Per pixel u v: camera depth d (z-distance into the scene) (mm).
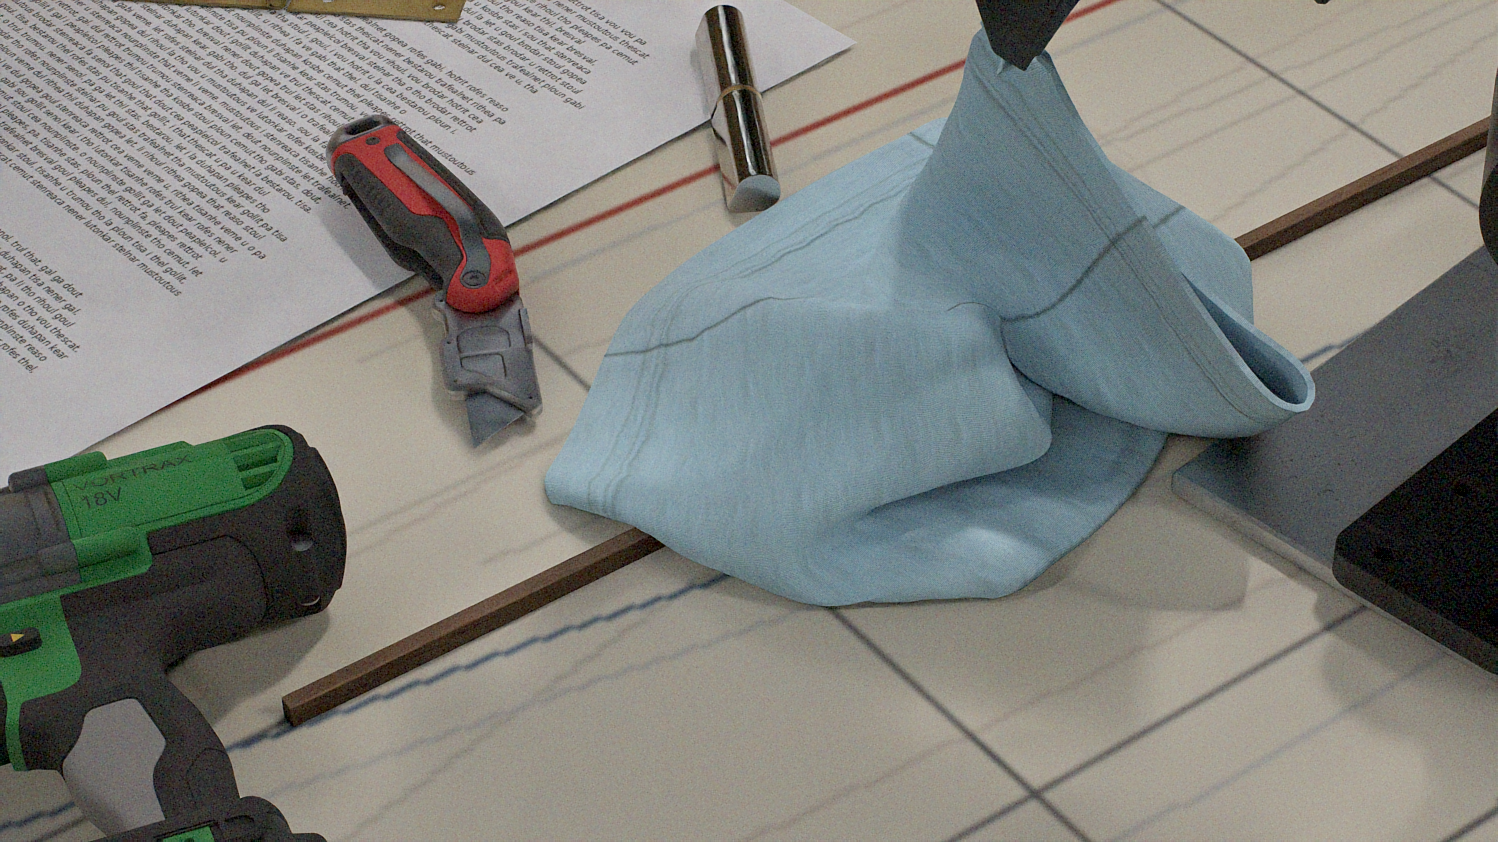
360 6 1199
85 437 1009
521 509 984
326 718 915
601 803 888
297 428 1015
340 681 916
